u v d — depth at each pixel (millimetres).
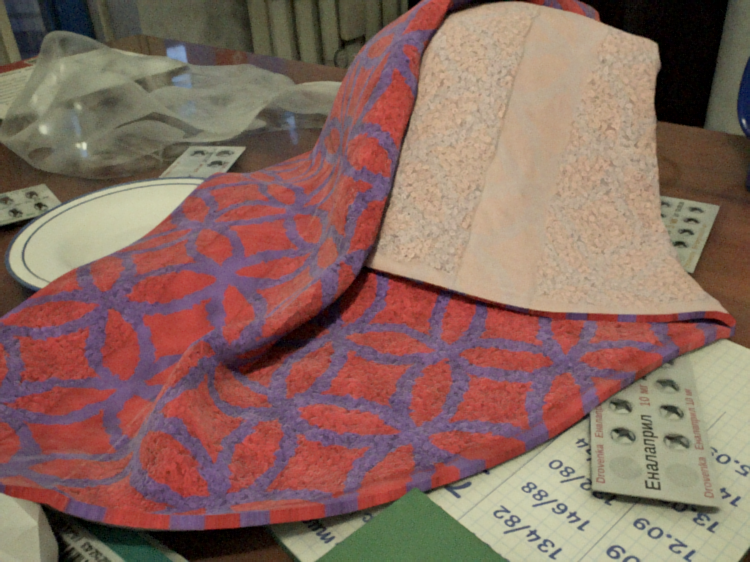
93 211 419
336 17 2046
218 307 333
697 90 2044
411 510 182
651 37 1895
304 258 359
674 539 221
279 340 322
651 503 233
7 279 391
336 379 288
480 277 319
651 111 348
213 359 274
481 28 347
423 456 248
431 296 326
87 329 316
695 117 2091
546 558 217
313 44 2004
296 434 263
